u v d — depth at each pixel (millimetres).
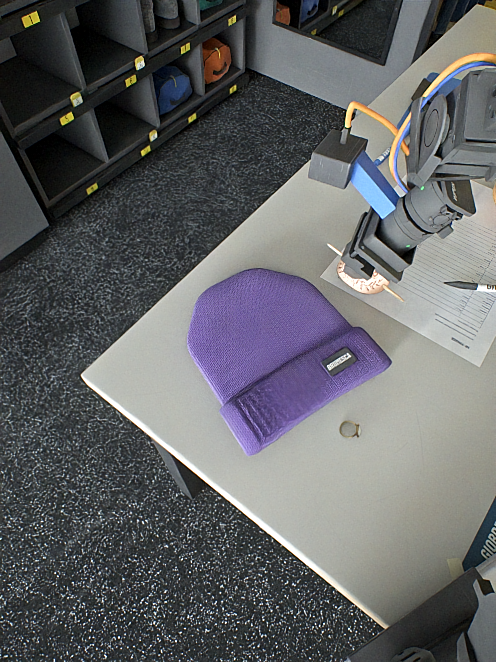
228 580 1053
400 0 1557
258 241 647
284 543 441
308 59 1944
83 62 1520
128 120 1823
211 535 1105
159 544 1091
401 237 501
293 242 648
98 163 1674
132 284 1519
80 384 1316
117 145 1734
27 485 1159
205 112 2065
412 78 895
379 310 586
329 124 2038
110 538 1096
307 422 501
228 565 1070
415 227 484
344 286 606
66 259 1572
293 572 1065
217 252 634
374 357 521
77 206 1716
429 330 571
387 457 482
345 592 415
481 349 557
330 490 462
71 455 1203
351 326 553
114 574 1055
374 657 350
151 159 1877
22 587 1036
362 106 464
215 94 1983
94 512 1127
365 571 423
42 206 1618
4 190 1310
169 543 1093
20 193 1359
